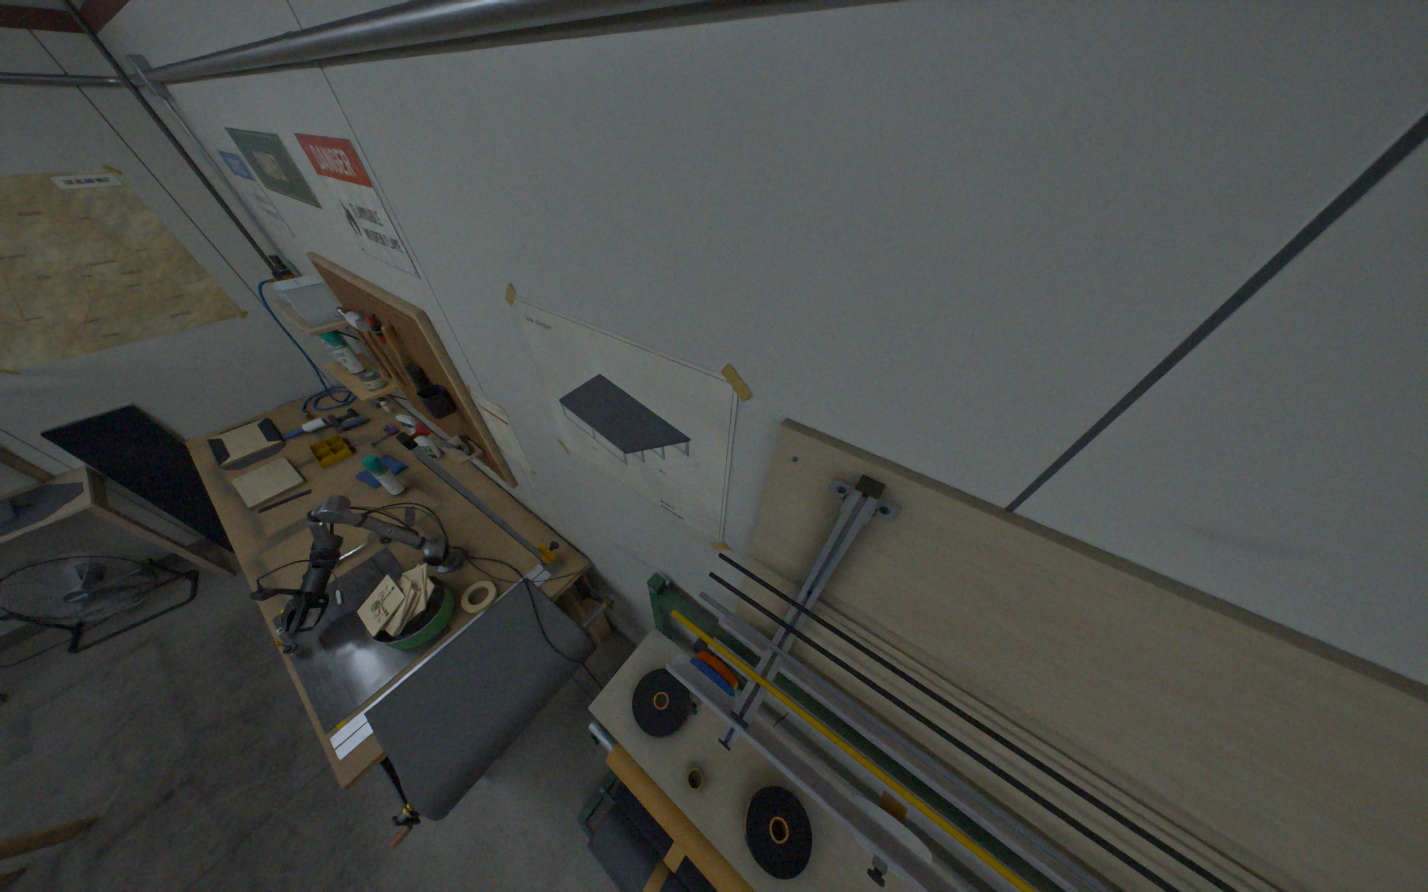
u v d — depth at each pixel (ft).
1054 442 0.920
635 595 4.565
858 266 0.963
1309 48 0.488
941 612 1.418
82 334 5.989
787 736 4.001
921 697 1.843
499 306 2.343
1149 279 0.681
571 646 4.118
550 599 4.540
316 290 4.875
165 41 3.387
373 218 2.756
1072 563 1.006
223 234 6.639
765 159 0.952
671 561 3.089
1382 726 0.799
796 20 0.770
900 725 2.149
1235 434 0.726
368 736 3.513
